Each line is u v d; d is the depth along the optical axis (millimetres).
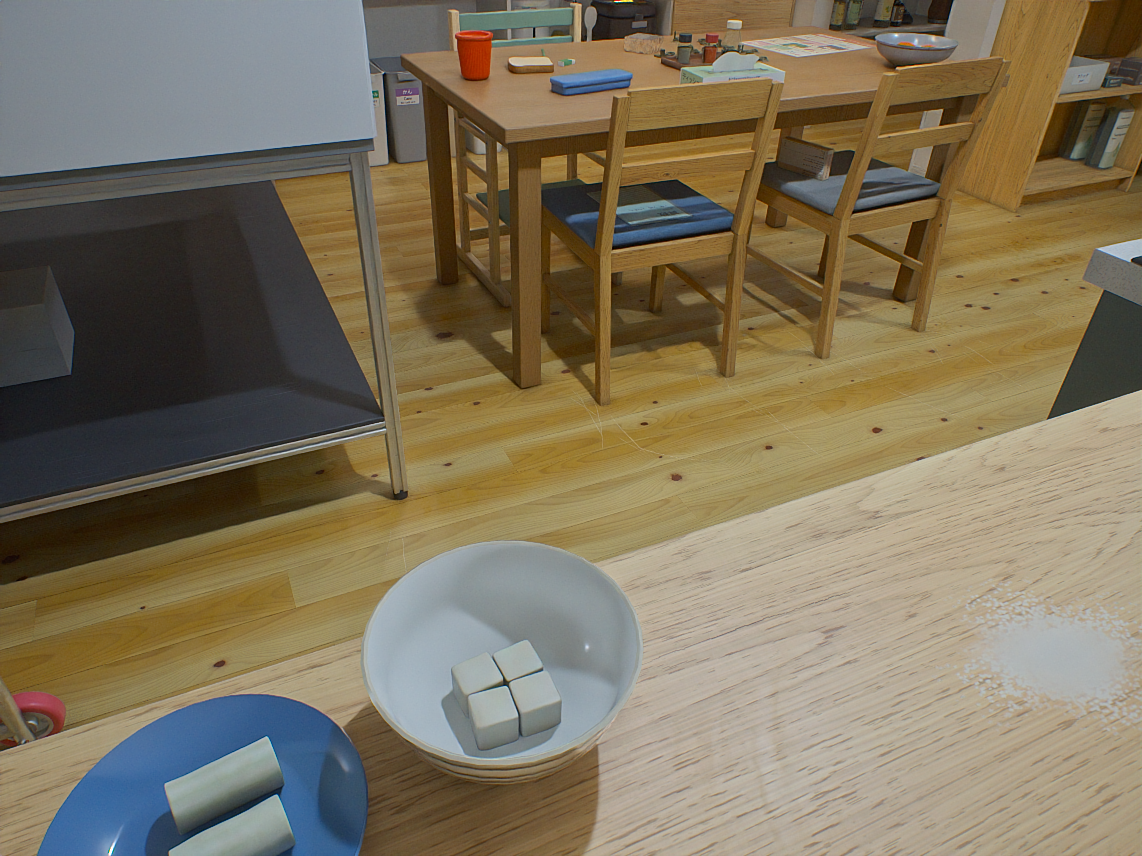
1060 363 2321
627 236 1957
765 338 2421
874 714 370
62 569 1604
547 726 349
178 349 1871
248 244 2380
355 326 2450
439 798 334
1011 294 2691
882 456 1946
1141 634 411
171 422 1630
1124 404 587
